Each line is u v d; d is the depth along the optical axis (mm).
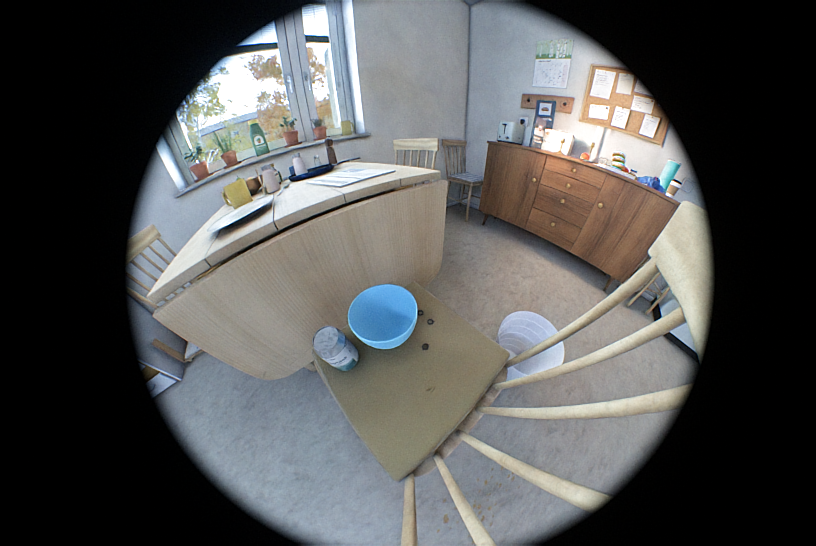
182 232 519
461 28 756
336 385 311
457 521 281
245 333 284
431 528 267
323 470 400
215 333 228
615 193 676
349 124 944
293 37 410
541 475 71
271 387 619
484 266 1262
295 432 492
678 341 525
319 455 441
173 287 155
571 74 607
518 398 605
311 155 891
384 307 404
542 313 927
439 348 377
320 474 386
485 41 807
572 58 520
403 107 1065
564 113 840
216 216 420
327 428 528
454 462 447
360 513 298
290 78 563
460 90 1231
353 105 938
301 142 822
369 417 268
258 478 308
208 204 585
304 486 338
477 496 343
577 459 357
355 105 923
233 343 267
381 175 454
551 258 1331
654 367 511
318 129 835
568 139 816
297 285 338
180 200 449
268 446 419
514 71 872
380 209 391
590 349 709
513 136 1056
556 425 485
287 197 388
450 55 922
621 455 294
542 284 1105
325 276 381
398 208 425
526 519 245
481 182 1610
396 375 333
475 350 369
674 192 387
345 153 1035
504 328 673
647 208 546
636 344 87
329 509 292
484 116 1351
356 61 655
